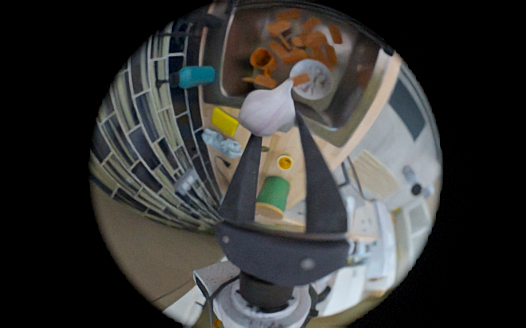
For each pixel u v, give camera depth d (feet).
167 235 0.707
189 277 0.317
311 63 0.641
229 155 1.223
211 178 2.056
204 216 2.217
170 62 0.264
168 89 0.453
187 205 1.447
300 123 0.277
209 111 1.024
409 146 1.293
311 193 0.186
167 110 0.578
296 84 0.868
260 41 0.602
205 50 0.415
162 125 0.604
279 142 1.058
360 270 1.928
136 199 0.446
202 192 1.857
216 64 0.559
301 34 0.385
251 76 1.044
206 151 1.555
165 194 0.899
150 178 0.632
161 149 0.701
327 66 0.602
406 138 1.282
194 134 1.127
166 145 0.753
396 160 2.135
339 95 0.781
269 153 1.216
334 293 1.370
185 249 0.740
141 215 0.496
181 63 0.367
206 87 0.775
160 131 0.610
